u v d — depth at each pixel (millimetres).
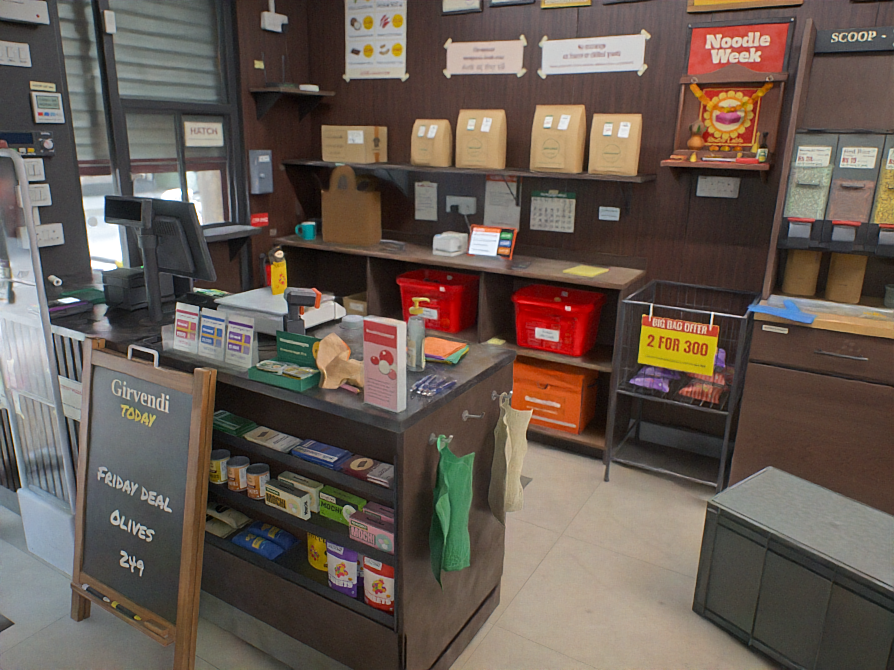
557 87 3273
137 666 1949
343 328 2182
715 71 2853
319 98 3904
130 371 1905
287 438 1847
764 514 2022
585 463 3209
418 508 1636
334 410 1589
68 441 2184
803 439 2546
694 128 2924
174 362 1876
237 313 2114
